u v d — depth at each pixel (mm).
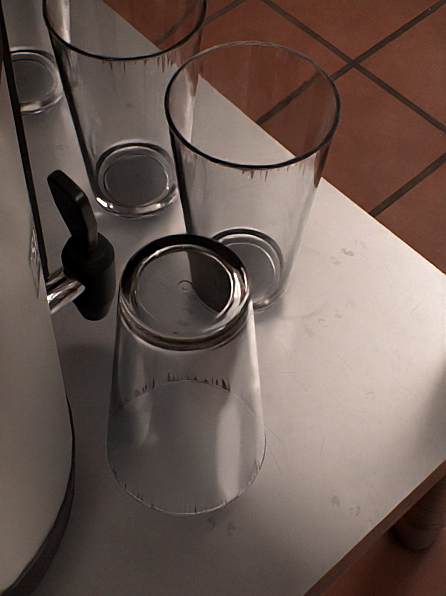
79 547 571
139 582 561
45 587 558
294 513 584
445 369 638
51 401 487
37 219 514
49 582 560
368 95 1130
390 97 1129
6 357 407
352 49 1169
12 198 377
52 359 483
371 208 1044
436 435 613
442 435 613
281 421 616
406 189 1058
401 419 619
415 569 839
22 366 428
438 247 1019
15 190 380
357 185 1060
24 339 422
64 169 719
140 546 572
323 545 575
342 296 666
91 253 578
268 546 573
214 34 1177
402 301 665
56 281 580
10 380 418
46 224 693
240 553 571
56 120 744
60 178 532
